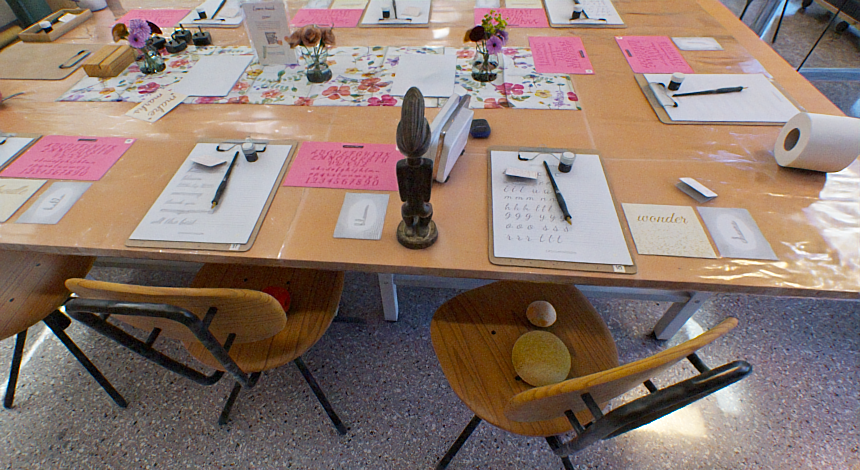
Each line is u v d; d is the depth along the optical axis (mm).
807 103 1003
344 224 780
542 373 858
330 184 859
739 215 760
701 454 1180
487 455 1197
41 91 1179
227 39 1380
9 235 793
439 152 780
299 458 1209
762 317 1465
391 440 1233
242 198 832
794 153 809
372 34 1366
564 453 752
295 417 1288
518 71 1159
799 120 815
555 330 984
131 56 1276
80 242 774
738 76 1089
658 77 1100
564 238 731
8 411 1332
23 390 1377
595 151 900
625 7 1447
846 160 777
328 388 1346
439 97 1074
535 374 862
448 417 1272
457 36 1333
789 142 847
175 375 1394
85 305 609
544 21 1386
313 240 757
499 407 868
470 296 1062
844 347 1379
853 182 811
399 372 1374
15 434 1282
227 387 1360
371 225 775
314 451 1220
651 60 1175
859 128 762
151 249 756
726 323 597
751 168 849
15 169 931
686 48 1218
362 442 1232
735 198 792
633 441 1209
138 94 1144
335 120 1024
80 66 1278
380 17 1448
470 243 739
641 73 1130
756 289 664
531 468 1171
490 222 767
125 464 1214
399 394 1325
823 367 1337
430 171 620
